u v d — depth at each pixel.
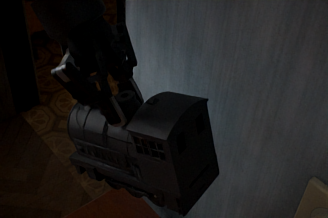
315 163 0.475
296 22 0.421
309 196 0.489
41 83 1.901
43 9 0.469
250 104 0.519
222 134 0.587
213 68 0.547
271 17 0.443
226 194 0.637
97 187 1.486
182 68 0.599
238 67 0.510
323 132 0.449
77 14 0.468
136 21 0.644
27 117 1.734
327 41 0.403
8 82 1.632
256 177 0.566
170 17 0.575
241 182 0.596
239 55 0.501
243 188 0.598
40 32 2.214
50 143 1.632
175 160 0.478
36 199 1.438
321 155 0.463
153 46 0.634
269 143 0.520
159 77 0.655
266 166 0.541
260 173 0.556
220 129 0.586
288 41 0.438
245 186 0.593
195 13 0.532
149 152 0.490
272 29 0.448
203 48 0.547
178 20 0.564
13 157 1.572
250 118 0.529
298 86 0.451
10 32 1.519
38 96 1.775
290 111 0.473
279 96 0.477
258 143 0.536
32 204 1.422
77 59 0.484
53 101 1.814
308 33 0.415
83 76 0.477
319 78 0.426
